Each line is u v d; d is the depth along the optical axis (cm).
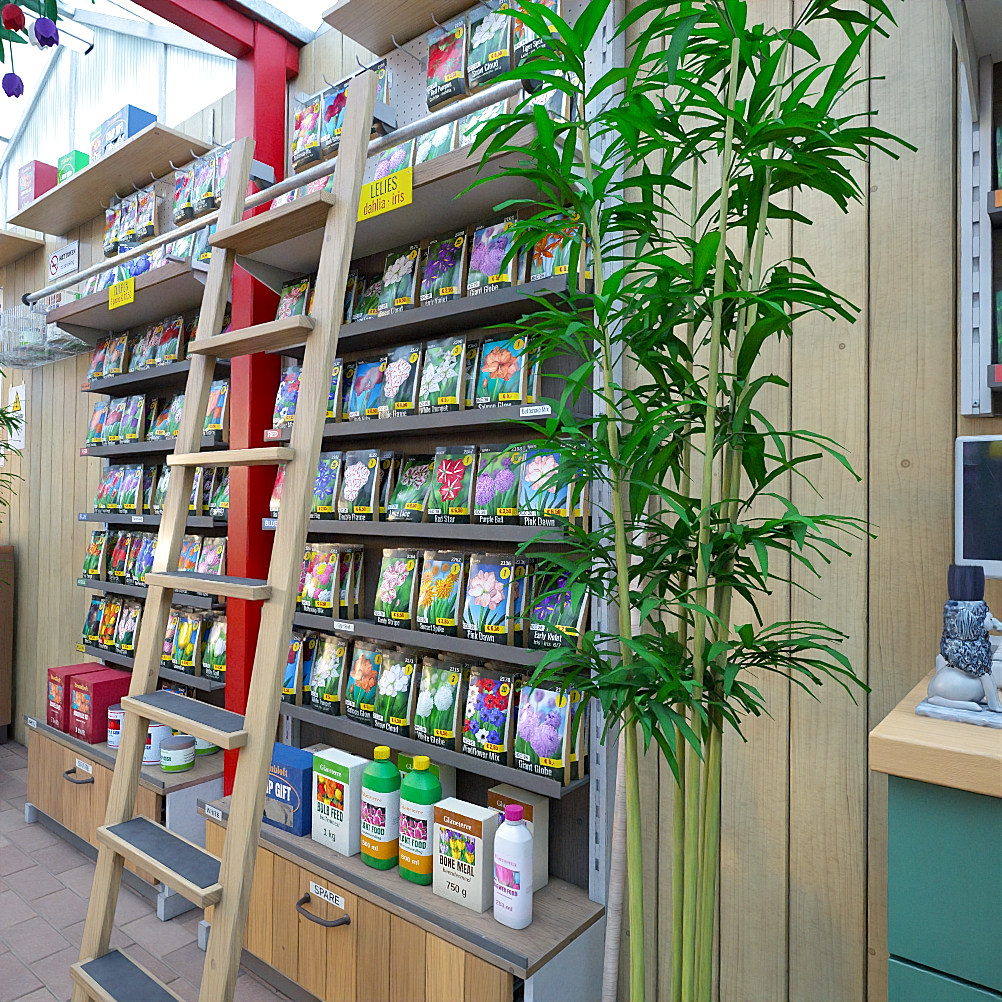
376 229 170.2
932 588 110.3
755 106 88.7
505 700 145.0
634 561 136.0
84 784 221.9
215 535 230.0
